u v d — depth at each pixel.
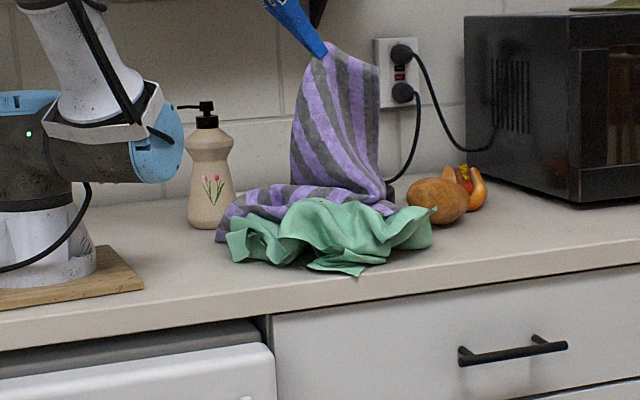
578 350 1.214
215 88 1.588
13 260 1.063
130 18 1.528
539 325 1.190
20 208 1.062
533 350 1.142
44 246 1.063
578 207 1.388
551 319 1.194
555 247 1.174
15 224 1.061
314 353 1.106
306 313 1.094
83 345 1.083
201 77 1.578
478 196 1.371
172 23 1.549
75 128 0.994
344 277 1.091
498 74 1.533
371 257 1.118
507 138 1.526
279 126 1.631
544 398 1.211
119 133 0.987
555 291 1.189
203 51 1.572
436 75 1.701
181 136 1.069
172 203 1.551
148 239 1.312
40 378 1.001
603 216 1.325
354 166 1.245
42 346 1.086
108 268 1.125
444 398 1.167
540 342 1.168
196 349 1.085
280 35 1.605
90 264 1.105
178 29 1.554
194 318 1.045
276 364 1.094
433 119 1.714
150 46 1.545
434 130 1.718
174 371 1.016
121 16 1.524
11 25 1.477
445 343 1.155
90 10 0.934
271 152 1.635
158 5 1.538
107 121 0.984
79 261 1.086
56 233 1.072
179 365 1.023
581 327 1.209
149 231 1.359
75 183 1.546
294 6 1.181
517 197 1.476
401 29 1.667
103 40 0.957
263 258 1.169
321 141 1.233
